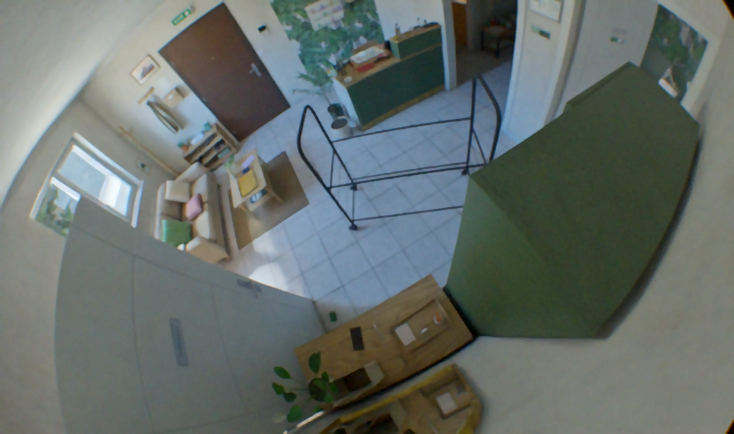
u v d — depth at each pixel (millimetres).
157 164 3272
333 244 2495
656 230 222
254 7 2326
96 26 578
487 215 391
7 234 513
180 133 3173
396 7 2629
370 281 2220
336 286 2288
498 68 3022
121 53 1735
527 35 1378
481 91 2883
